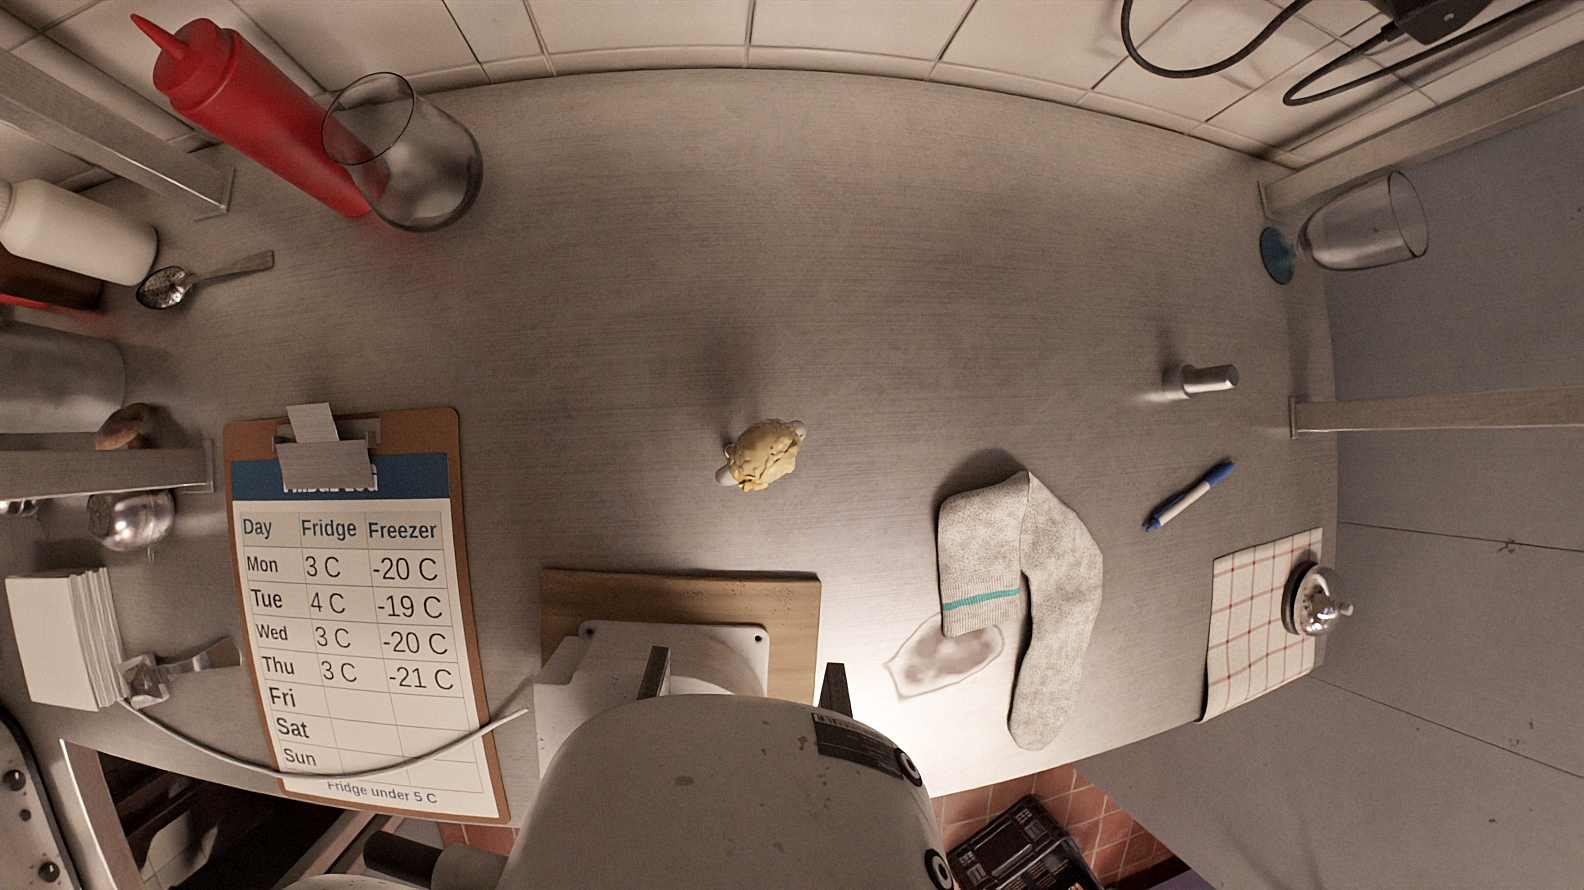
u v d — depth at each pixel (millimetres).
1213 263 399
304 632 320
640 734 77
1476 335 290
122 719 297
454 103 338
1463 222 285
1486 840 218
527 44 312
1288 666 404
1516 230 235
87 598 274
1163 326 391
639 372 350
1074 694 370
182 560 311
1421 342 351
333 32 252
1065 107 385
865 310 365
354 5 236
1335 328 459
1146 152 393
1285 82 295
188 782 836
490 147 341
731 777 68
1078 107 395
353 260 331
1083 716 380
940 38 327
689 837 58
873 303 366
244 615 315
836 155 365
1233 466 388
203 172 289
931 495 368
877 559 364
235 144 208
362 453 321
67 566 293
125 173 230
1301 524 409
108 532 248
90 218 238
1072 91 373
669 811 62
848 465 363
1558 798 166
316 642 321
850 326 364
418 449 332
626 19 302
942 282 371
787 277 360
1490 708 252
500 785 334
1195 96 346
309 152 248
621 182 350
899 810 70
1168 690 390
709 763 71
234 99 182
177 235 312
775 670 347
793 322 360
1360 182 309
